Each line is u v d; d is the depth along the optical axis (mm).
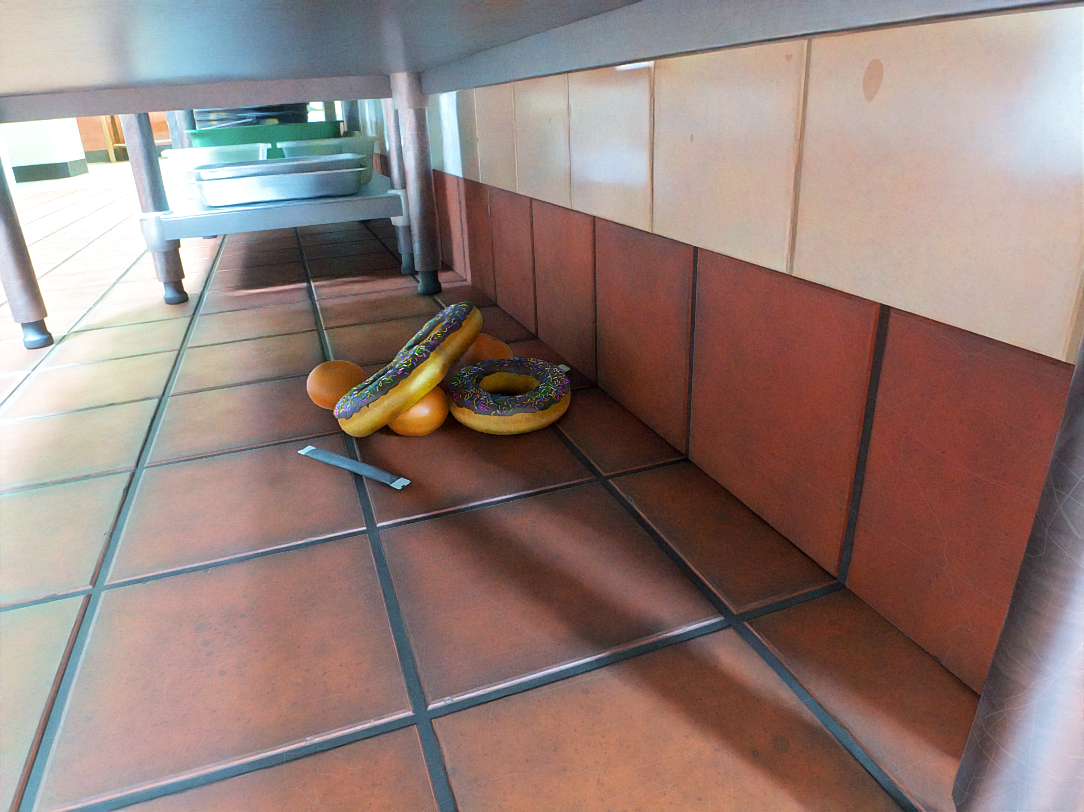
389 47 542
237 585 394
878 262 310
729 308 427
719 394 454
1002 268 253
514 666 329
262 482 506
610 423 574
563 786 268
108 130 5997
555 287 708
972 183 259
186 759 285
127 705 313
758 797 259
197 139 1228
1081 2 165
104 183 3553
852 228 321
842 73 309
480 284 995
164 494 495
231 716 306
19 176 4290
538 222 722
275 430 590
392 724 301
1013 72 235
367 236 1508
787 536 410
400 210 1080
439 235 1204
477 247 975
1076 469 159
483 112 837
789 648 331
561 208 656
